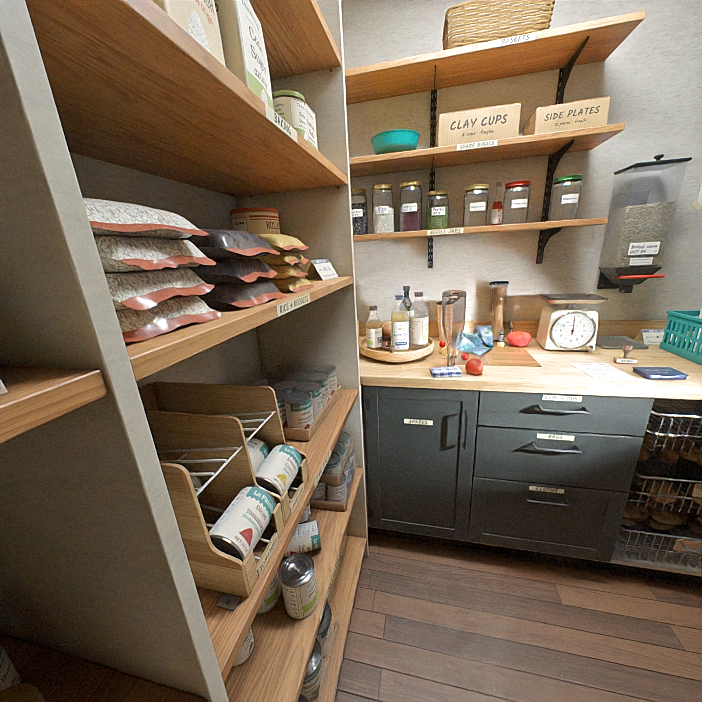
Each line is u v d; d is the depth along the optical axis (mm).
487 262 1515
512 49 1091
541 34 1038
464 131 1183
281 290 670
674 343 1294
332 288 825
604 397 1044
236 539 471
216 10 486
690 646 1066
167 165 672
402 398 1212
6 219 215
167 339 319
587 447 1109
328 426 935
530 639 1110
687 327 1176
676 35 1141
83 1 248
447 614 1200
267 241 637
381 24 1322
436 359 1330
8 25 180
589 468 1132
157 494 287
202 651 351
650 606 1188
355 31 1349
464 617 1187
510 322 1551
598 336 1473
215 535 468
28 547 352
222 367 1008
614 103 1236
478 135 1179
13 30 182
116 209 302
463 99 1339
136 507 284
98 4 251
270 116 485
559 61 1180
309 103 919
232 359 1060
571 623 1149
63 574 353
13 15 182
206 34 441
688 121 1204
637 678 996
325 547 948
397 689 1003
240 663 683
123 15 264
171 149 579
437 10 1268
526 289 1513
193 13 409
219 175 774
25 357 255
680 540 1144
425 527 1382
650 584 1263
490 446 1192
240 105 429
